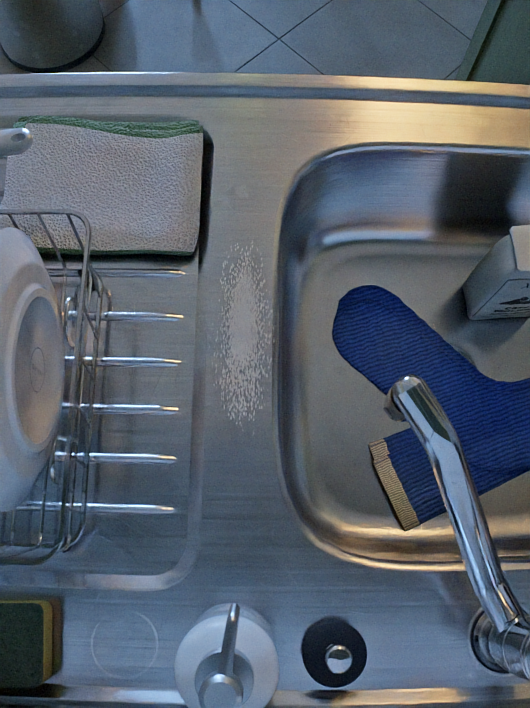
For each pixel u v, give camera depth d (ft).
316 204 2.345
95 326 1.861
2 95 2.144
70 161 2.041
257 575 1.730
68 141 2.057
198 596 1.712
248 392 1.873
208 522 1.768
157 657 1.665
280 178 2.072
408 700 1.625
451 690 1.648
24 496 1.498
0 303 1.275
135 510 1.777
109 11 5.759
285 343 2.402
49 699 1.603
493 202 2.414
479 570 1.487
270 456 1.822
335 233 2.557
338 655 1.559
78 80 2.139
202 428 1.842
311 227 2.480
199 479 1.803
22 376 1.388
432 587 1.728
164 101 2.150
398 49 5.688
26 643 1.569
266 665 1.349
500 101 2.165
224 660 1.147
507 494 2.321
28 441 1.402
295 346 2.445
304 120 2.137
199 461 1.818
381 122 2.141
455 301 2.534
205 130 2.123
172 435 1.851
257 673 1.332
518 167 2.199
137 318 1.938
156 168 2.032
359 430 2.382
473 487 1.383
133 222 1.982
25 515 1.778
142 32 5.691
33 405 1.462
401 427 2.392
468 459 2.315
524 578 1.737
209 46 5.655
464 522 1.411
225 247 2.000
